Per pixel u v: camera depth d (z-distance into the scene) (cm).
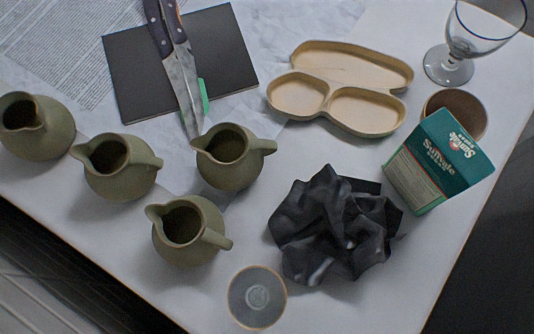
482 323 68.6
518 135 67.2
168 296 59.3
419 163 53.3
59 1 75.4
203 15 73.3
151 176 60.4
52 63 71.3
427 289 59.5
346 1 75.2
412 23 73.7
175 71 68.6
